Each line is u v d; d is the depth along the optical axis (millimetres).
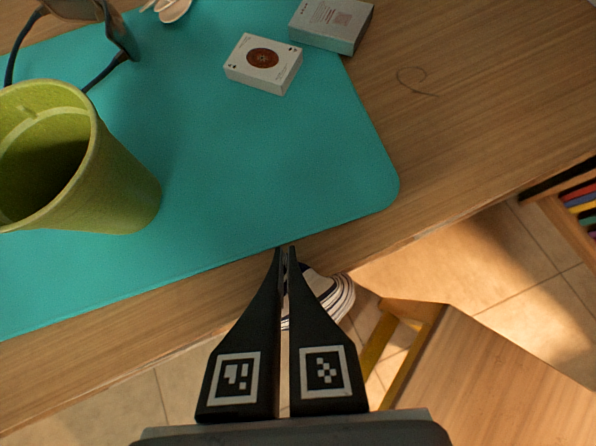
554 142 200
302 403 88
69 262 209
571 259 719
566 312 686
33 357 195
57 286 204
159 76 253
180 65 254
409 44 239
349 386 90
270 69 226
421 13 247
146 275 199
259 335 110
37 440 731
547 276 713
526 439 304
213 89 242
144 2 291
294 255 161
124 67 261
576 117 203
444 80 225
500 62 224
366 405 89
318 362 98
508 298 708
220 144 225
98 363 189
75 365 190
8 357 197
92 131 133
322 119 221
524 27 231
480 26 236
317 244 197
